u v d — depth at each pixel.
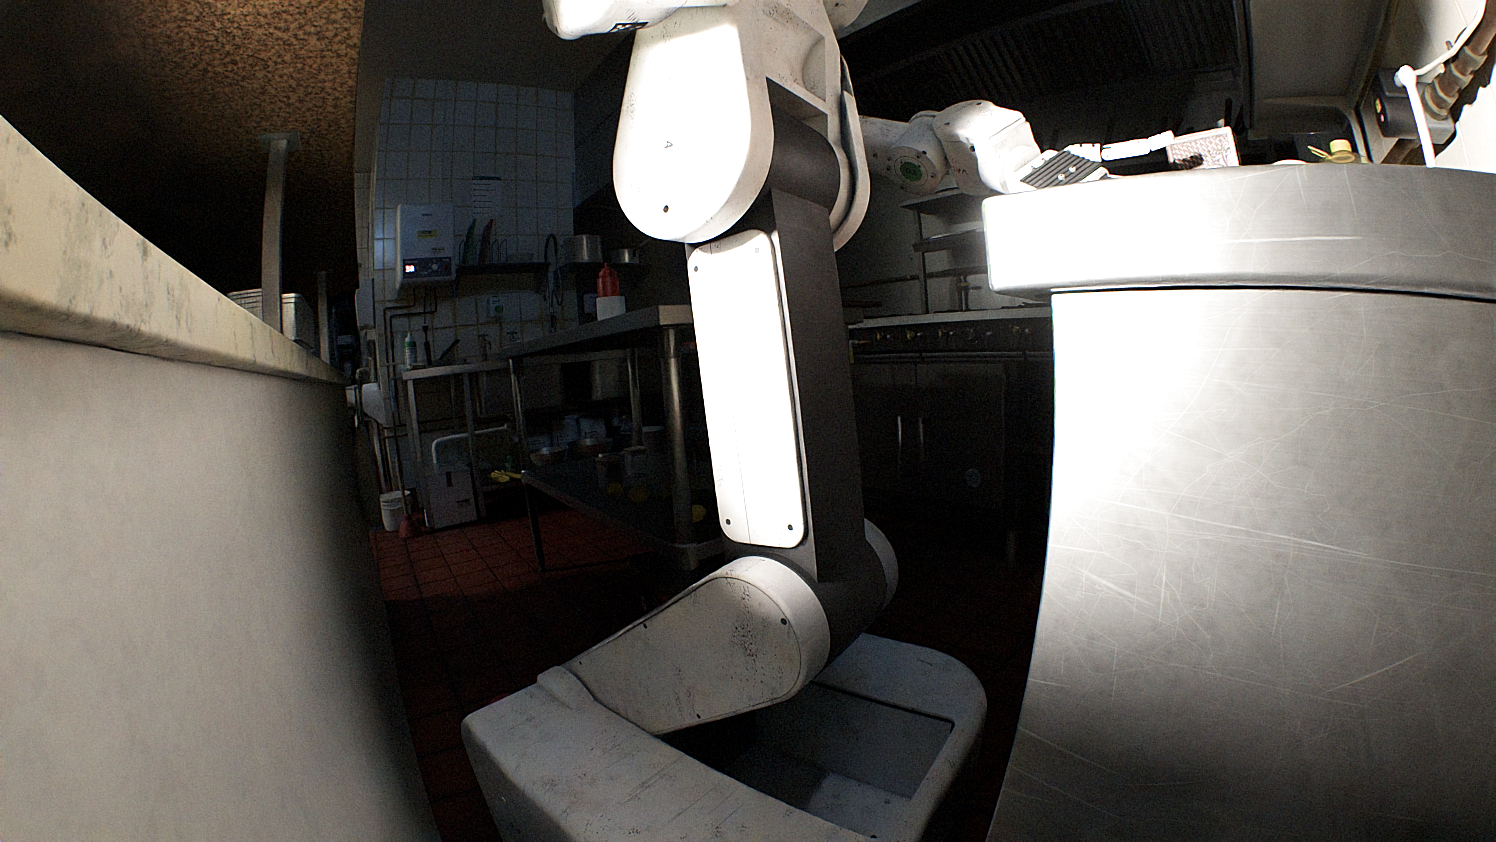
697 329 0.473
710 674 0.477
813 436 0.441
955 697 0.566
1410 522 0.063
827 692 0.640
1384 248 0.060
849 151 0.514
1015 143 0.467
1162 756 0.130
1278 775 0.090
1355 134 0.481
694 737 0.760
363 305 2.771
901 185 0.620
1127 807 0.139
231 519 0.217
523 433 1.951
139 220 0.470
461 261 3.105
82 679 0.052
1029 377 1.690
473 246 3.142
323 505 0.630
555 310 3.551
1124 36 1.435
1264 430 0.105
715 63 0.348
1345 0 0.234
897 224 2.865
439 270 2.766
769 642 0.423
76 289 0.056
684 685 0.505
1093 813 0.151
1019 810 0.180
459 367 2.600
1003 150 0.469
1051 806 0.167
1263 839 0.088
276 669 0.230
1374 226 0.061
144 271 0.095
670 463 1.055
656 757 0.514
